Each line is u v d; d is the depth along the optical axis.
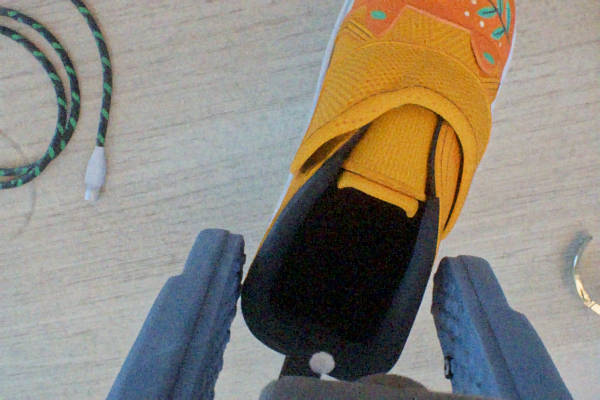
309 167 0.122
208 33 0.284
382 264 0.172
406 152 0.115
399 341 0.111
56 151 0.295
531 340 0.093
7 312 0.320
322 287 0.171
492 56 0.145
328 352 0.109
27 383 0.329
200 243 0.113
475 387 0.091
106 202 0.305
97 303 0.317
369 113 0.113
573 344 0.310
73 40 0.288
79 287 0.315
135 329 0.319
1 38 0.289
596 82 0.281
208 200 0.302
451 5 0.141
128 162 0.300
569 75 0.281
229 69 0.287
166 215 0.305
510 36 0.156
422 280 0.115
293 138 0.293
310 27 0.282
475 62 0.139
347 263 0.172
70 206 0.306
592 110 0.284
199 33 0.285
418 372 0.317
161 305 0.092
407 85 0.113
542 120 0.286
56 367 0.326
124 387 0.075
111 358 0.323
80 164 0.301
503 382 0.084
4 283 0.317
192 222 0.305
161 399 0.074
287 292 0.170
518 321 0.098
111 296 0.316
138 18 0.284
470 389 0.095
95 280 0.314
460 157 0.125
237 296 0.116
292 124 0.292
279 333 0.111
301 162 0.114
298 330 0.113
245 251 0.307
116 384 0.076
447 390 0.363
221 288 0.100
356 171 0.112
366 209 0.174
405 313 0.114
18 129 0.299
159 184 0.301
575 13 0.275
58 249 0.311
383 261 0.172
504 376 0.086
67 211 0.307
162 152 0.298
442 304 0.117
